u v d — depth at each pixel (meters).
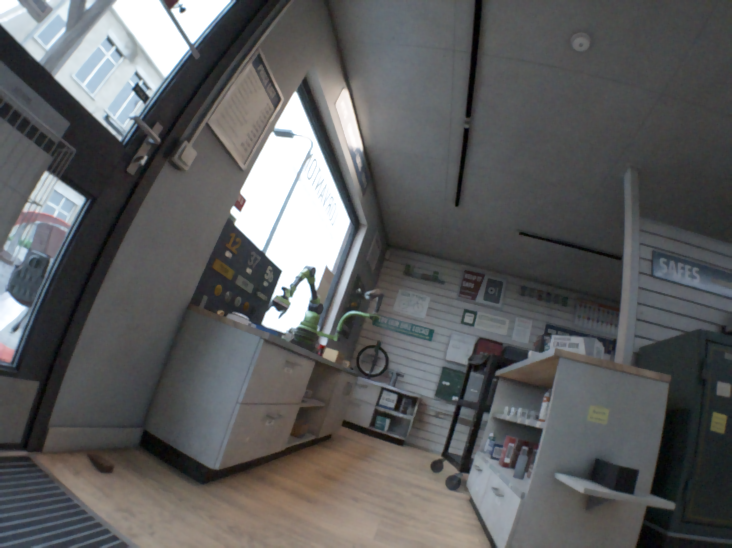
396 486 2.017
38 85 0.641
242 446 1.301
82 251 0.895
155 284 1.202
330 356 2.711
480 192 3.074
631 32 1.295
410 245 4.708
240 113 1.400
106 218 0.952
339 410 2.809
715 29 1.062
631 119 1.749
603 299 4.146
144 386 1.232
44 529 0.524
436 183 3.185
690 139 1.652
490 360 2.527
